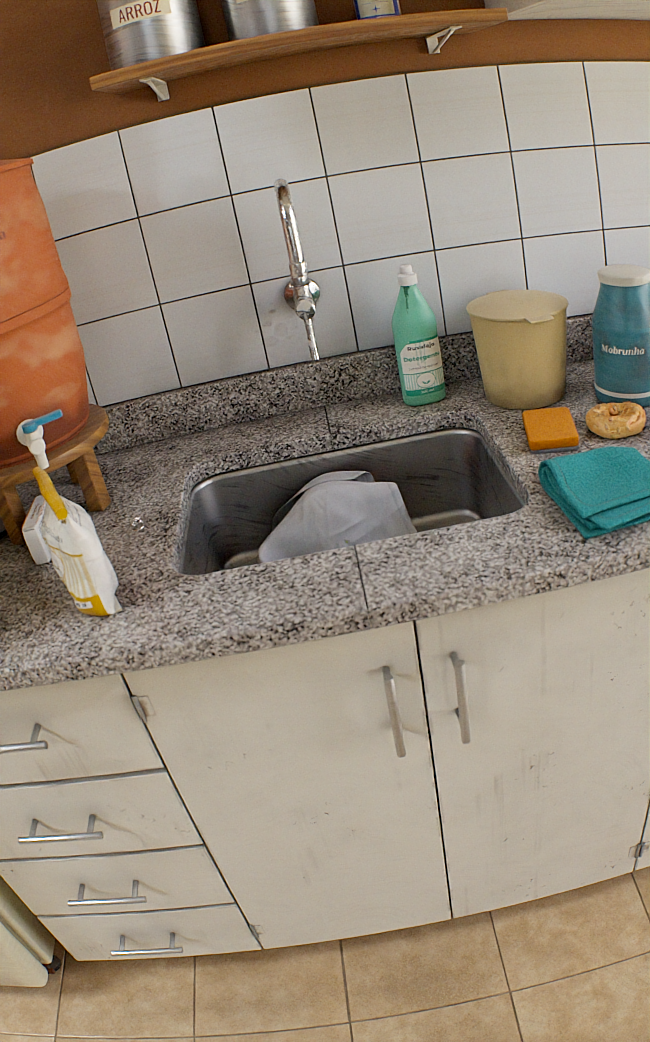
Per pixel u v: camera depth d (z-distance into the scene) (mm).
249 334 1250
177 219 1141
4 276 886
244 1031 1180
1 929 1122
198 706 913
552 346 1107
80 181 1090
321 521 1118
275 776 988
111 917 1160
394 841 1087
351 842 1079
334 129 1088
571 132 1106
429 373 1214
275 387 1286
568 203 1169
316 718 938
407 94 1065
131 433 1304
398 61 1042
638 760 1051
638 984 1109
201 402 1288
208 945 1223
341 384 1293
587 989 1130
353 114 1077
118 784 978
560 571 810
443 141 1108
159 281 1190
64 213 1113
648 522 847
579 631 905
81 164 1076
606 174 1145
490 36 1024
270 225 1160
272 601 853
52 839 974
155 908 1148
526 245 1205
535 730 988
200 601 877
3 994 1273
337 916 1192
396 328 1180
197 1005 1240
